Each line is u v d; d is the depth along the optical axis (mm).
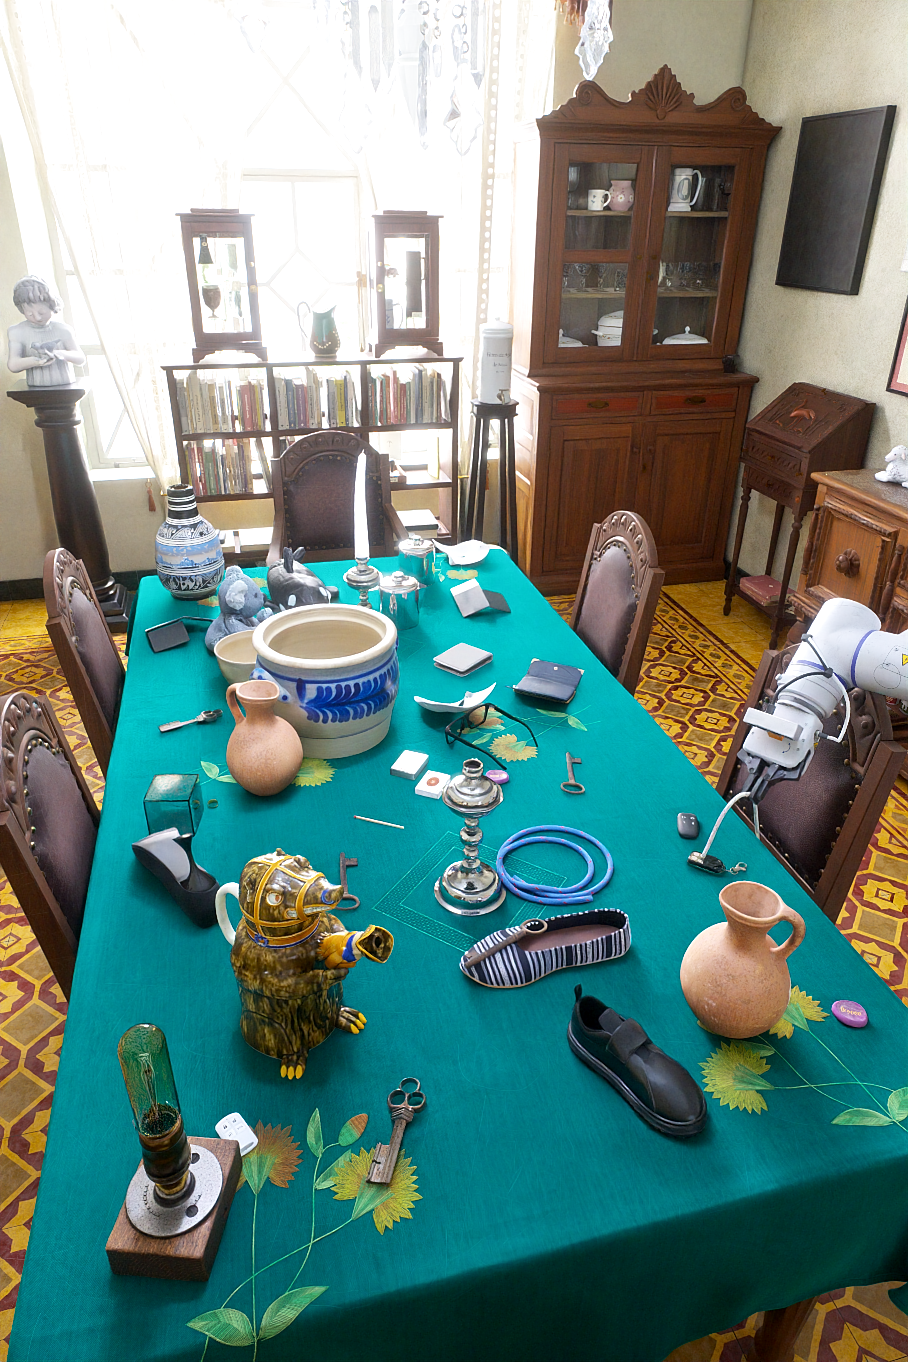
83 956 1247
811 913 1344
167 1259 858
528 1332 960
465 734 1794
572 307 4236
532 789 1626
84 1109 1039
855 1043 1136
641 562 2242
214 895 1294
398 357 3720
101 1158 987
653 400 4031
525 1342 971
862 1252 1079
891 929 2353
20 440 3947
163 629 2148
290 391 3676
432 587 2487
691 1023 1161
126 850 1459
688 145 3724
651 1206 942
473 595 2345
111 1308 851
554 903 1353
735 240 3956
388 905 1353
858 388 3483
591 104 3550
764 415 3737
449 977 1227
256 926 1032
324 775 1660
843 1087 1078
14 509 4074
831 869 1590
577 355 4019
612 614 2359
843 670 1444
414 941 1287
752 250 4062
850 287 3410
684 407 4084
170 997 1191
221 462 3733
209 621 2270
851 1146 1006
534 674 2000
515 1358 981
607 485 4172
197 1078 1081
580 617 2568
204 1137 1012
